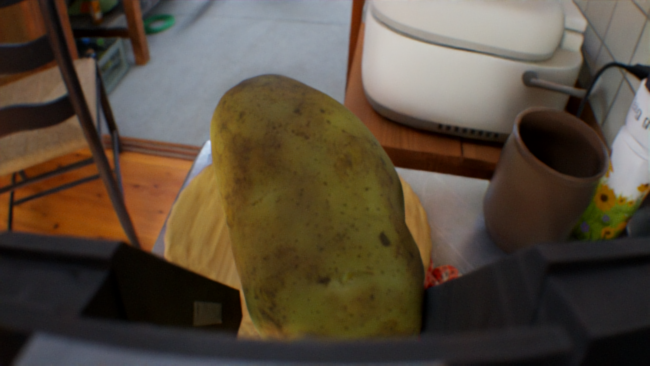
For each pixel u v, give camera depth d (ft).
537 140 1.422
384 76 1.980
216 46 7.304
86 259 0.181
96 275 0.177
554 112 1.322
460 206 1.571
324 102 0.434
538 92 1.820
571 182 1.111
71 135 3.423
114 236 4.529
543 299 0.183
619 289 0.165
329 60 7.067
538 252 0.190
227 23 7.910
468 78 1.827
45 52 2.672
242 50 7.216
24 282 0.164
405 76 1.912
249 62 6.956
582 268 0.181
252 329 1.140
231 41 7.428
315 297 0.380
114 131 5.078
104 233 4.545
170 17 8.064
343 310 0.377
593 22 2.049
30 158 3.256
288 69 6.840
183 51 7.189
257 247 0.411
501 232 1.365
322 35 7.648
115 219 4.690
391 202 0.420
